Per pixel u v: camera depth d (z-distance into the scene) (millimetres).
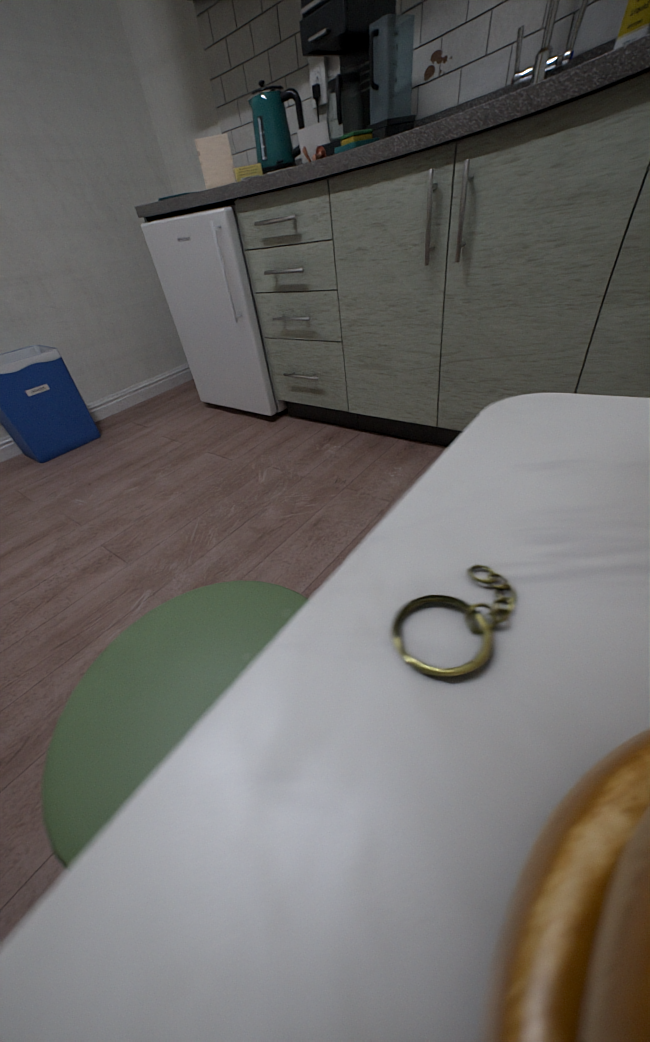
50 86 2006
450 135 1046
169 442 2087
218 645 472
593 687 93
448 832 77
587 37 1268
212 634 485
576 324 1102
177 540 1412
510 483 156
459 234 1123
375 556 136
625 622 104
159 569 1304
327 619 119
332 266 1442
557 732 87
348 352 1593
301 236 1457
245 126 1991
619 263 998
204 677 443
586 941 53
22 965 75
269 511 1462
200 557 1319
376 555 137
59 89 2030
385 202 1231
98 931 76
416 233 1221
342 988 66
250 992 67
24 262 2066
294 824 82
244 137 2021
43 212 2074
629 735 85
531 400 207
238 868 78
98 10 2083
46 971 74
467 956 66
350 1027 64
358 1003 65
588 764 82
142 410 2534
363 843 78
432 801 81
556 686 94
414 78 1523
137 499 1678
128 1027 68
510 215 1069
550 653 101
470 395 1379
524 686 95
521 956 53
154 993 69
